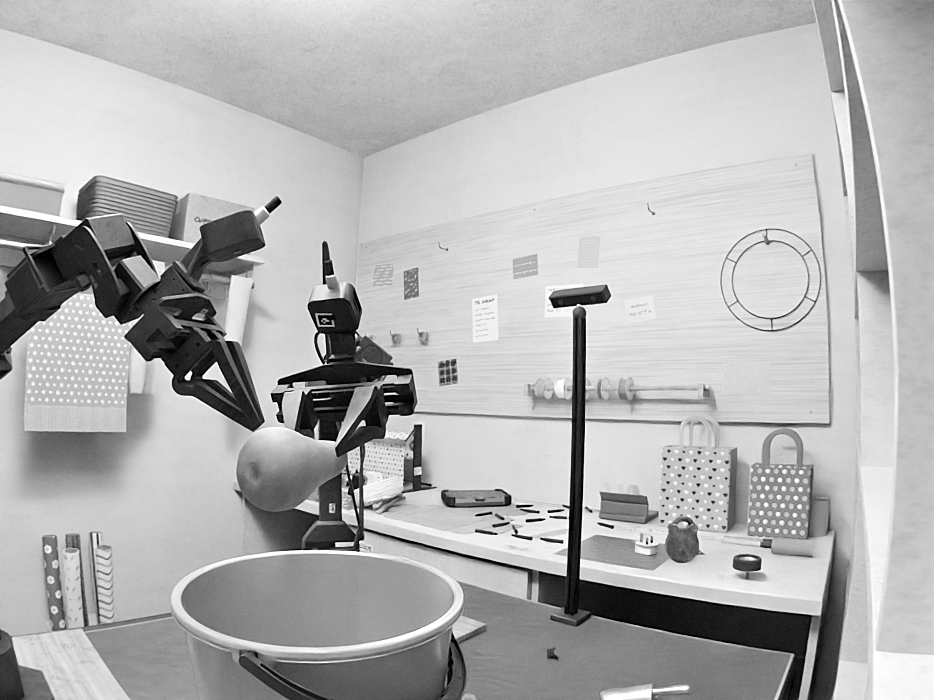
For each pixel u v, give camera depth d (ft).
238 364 1.501
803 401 4.598
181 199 5.893
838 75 2.625
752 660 2.558
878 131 0.669
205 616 1.649
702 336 5.259
